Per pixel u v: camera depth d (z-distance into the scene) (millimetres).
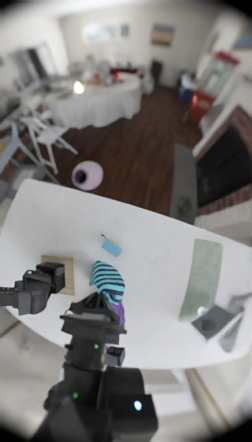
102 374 58
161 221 384
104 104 797
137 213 392
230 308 265
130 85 821
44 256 340
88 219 387
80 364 55
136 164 1334
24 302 134
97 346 80
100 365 62
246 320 183
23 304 131
